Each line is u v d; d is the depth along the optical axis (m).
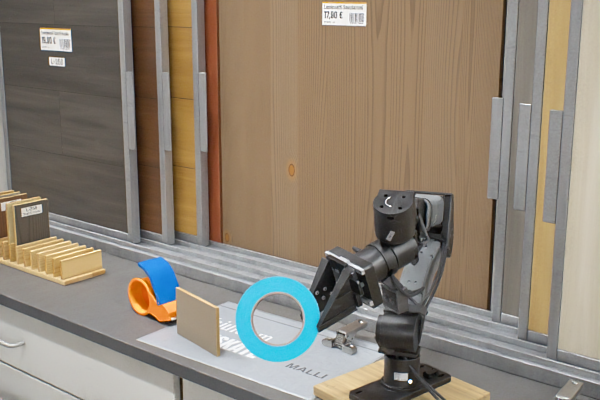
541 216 1.590
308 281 2.015
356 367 1.625
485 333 1.690
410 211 1.304
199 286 2.071
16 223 2.191
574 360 1.541
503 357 1.603
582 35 1.433
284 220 2.125
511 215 1.684
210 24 2.171
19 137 2.552
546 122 1.552
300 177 2.068
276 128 2.090
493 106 1.666
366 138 1.925
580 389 1.463
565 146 1.483
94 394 1.862
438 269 1.526
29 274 2.158
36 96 2.461
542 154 1.568
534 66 1.548
